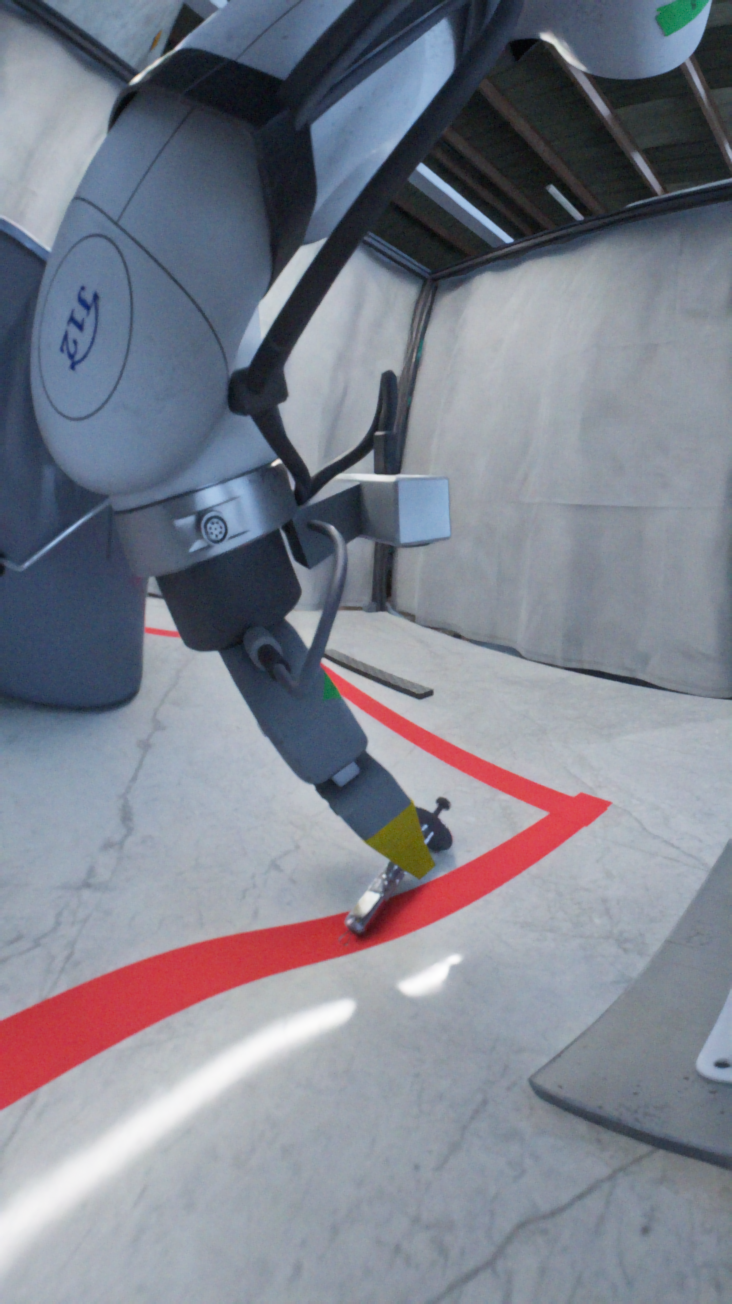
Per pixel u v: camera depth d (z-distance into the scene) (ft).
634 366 2.054
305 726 0.247
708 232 2.129
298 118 0.192
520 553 2.047
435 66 0.422
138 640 0.384
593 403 2.045
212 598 0.255
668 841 0.638
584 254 2.362
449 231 28.661
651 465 1.917
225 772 0.352
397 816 0.266
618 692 1.496
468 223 2.248
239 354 0.279
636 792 0.820
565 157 22.793
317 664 0.251
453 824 0.571
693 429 1.860
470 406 2.382
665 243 2.206
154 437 0.164
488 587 2.026
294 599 0.362
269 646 0.267
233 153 0.173
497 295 2.563
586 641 1.779
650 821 0.706
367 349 2.360
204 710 0.499
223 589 0.269
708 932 0.350
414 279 2.671
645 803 0.775
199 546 0.242
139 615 0.415
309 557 0.410
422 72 0.341
